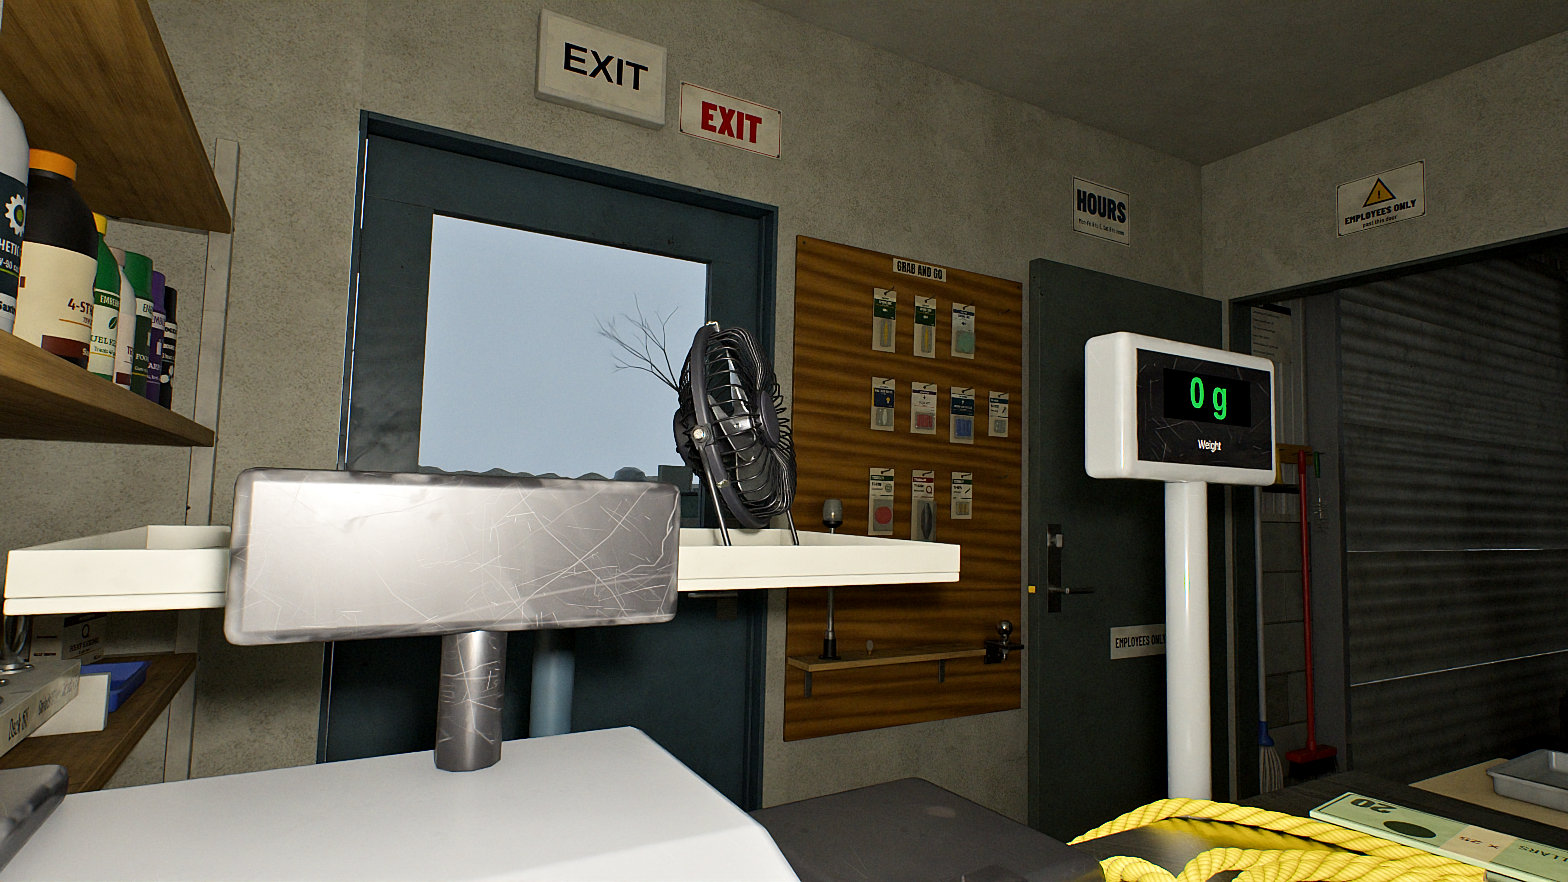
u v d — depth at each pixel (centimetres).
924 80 245.0
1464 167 238.8
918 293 237.8
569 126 189.8
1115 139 288.0
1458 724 372.1
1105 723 253.0
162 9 152.4
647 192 205.6
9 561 37.1
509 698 183.7
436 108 175.4
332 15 166.4
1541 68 224.9
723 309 215.7
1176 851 45.7
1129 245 288.4
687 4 206.8
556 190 195.1
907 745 228.9
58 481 141.5
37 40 85.8
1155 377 54.1
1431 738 359.3
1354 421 350.2
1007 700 246.7
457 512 29.5
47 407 76.6
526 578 30.6
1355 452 347.1
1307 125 277.5
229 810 25.5
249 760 152.9
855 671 219.8
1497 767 89.1
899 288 234.3
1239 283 296.4
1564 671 434.5
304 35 163.7
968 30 226.9
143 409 92.4
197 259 153.0
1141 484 267.6
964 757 238.9
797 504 213.5
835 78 228.6
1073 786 244.6
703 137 206.7
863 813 42.2
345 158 166.2
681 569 53.3
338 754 166.6
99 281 88.1
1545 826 51.2
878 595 224.9
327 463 161.7
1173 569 57.0
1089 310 259.5
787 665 209.5
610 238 201.2
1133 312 270.2
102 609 38.7
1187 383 55.7
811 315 218.8
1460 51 231.7
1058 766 241.9
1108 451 53.3
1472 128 237.7
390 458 174.2
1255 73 245.6
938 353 240.4
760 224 221.2
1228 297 299.7
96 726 96.6
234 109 157.2
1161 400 54.3
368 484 28.2
